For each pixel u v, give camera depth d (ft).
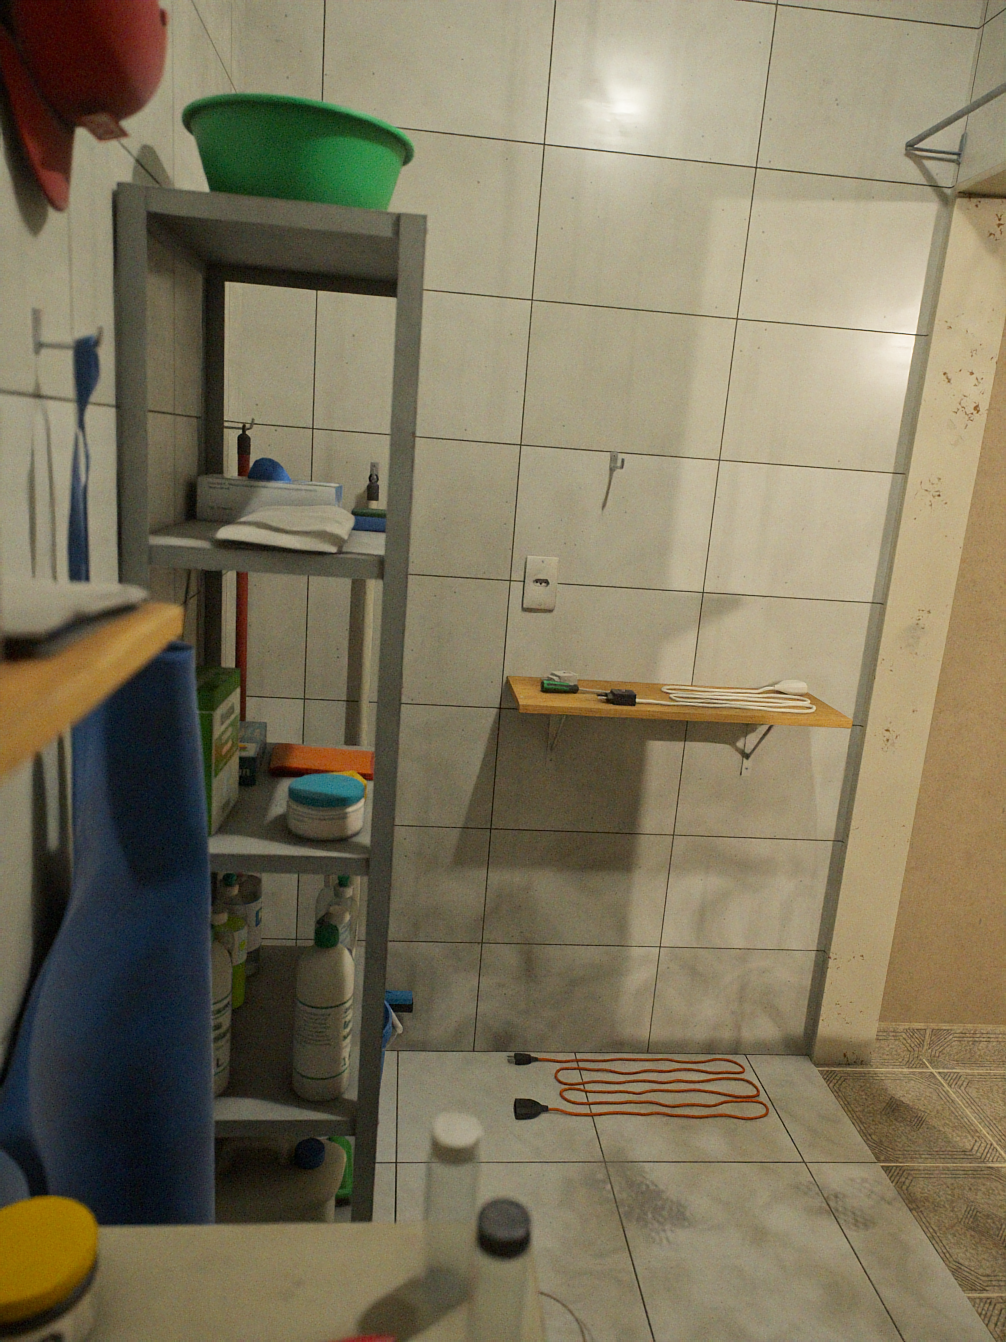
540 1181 6.597
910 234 6.816
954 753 7.750
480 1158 6.765
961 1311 5.852
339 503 5.351
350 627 7.065
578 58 6.367
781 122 6.572
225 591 6.407
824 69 6.524
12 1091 2.926
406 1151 6.778
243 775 5.062
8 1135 2.901
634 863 7.704
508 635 7.190
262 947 6.087
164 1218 3.711
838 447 7.106
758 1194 6.639
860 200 6.733
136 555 3.928
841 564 7.309
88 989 3.405
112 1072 3.536
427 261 6.556
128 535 3.907
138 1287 2.569
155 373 4.374
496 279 6.623
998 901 8.092
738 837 7.739
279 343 6.584
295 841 4.432
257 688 7.102
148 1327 2.459
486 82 6.347
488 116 6.393
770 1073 7.968
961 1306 5.887
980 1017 8.331
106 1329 2.446
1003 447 7.223
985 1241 6.401
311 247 4.526
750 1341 5.532
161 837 3.433
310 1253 2.710
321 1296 2.580
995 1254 6.302
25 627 1.601
